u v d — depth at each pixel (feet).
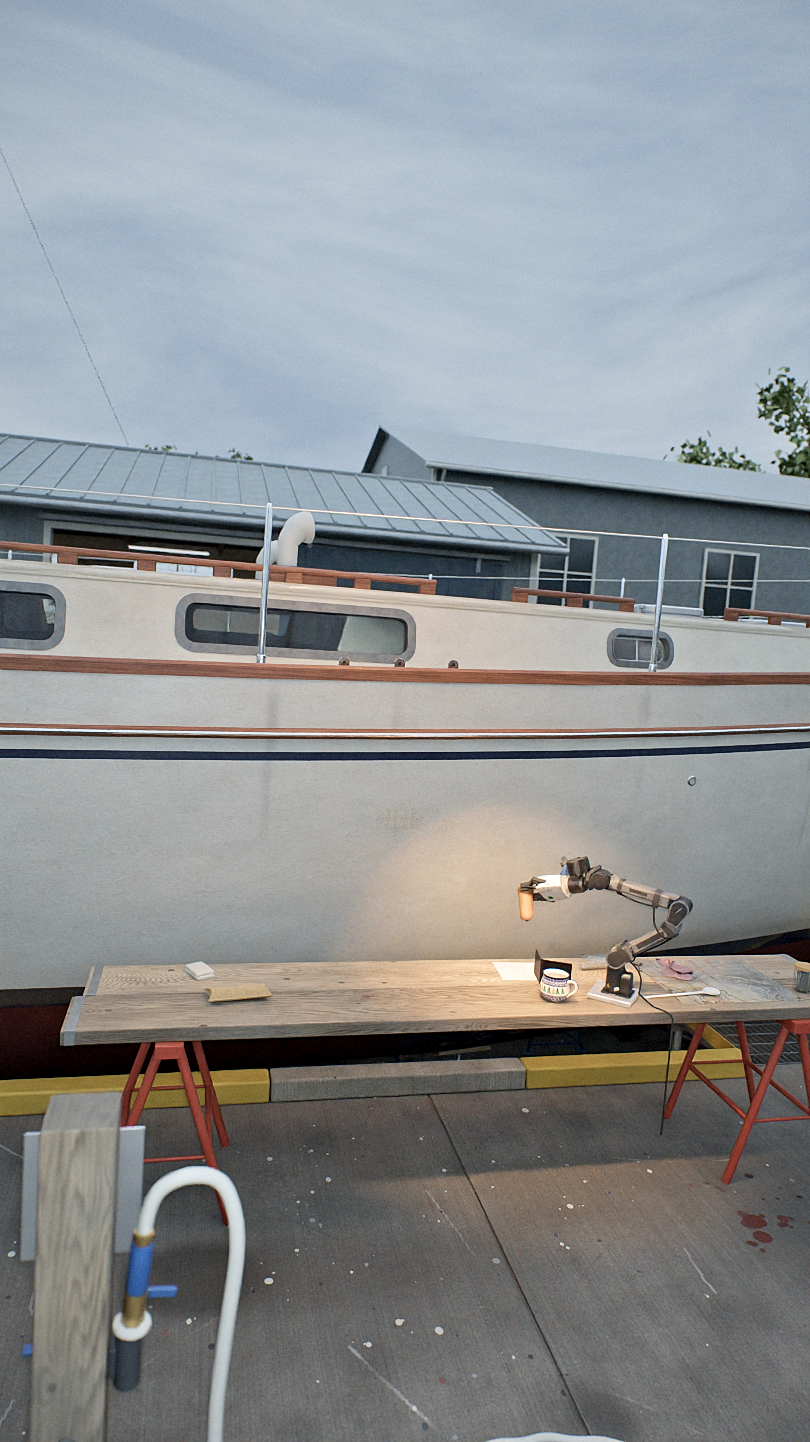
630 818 12.440
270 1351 7.517
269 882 11.019
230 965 10.236
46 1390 4.207
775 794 13.446
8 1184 9.422
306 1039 12.874
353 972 10.290
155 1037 8.581
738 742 12.942
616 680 12.005
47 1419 4.223
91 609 12.107
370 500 45.444
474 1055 24.110
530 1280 8.565
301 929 11.365
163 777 10.413
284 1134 10.700
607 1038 25.728
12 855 10.152
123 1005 9.007
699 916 13.705
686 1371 7.620
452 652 13.692
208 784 10.559
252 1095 11.296
